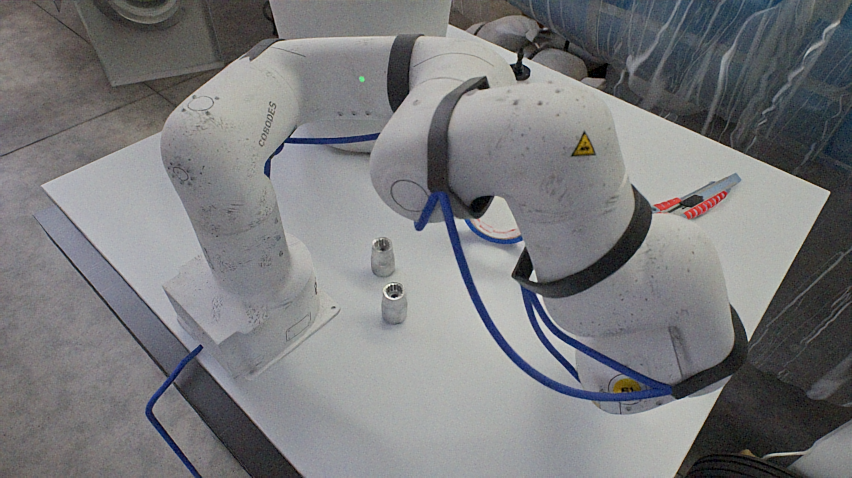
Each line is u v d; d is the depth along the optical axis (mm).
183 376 568
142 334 601
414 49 436
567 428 543
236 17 2990
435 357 593
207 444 1356
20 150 2121
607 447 531
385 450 520
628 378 413
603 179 311
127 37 2396
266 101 452
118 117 2299
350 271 673
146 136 2216
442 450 522
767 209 786
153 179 776
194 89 2473
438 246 708
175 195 755
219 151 417
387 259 648
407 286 660
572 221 322
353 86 472
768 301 667
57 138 2182
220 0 3131
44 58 2606
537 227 335
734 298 668
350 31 666
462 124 320
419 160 334
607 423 548
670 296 351
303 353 590
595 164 304
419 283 664
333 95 486
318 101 494
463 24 3047
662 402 420
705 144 892
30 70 2526
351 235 715
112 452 1333
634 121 930
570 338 407
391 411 548
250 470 505
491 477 507
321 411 545
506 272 682
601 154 304
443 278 671
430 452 521
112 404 1418
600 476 511
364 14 649
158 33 2440
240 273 514
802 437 1434
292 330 576
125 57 2449
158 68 2544
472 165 323
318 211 744
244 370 564
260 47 484
